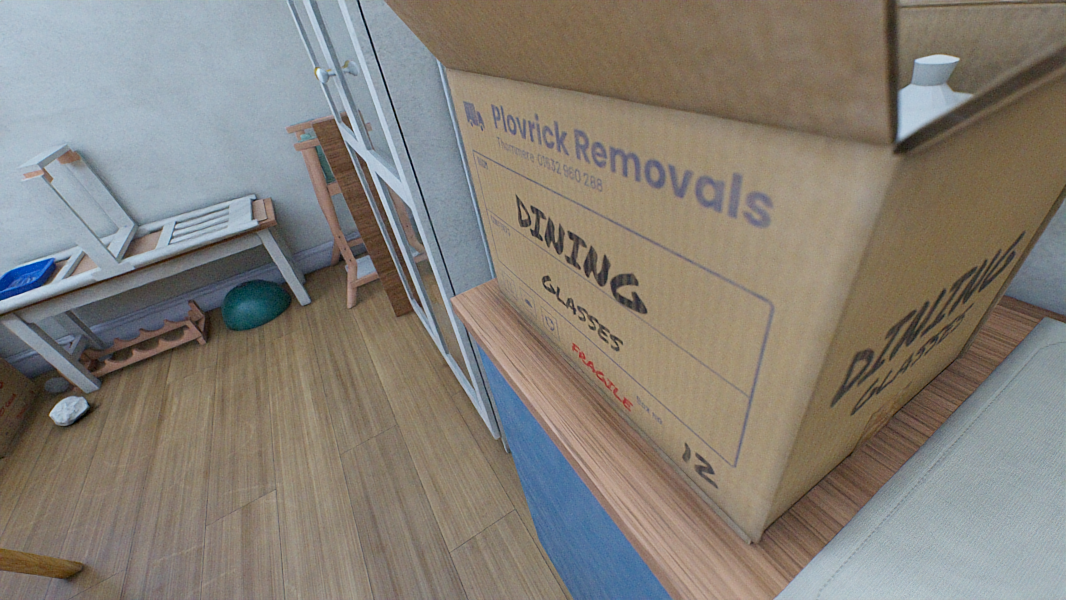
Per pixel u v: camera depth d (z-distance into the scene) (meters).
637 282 0.254
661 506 0.295
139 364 1.876
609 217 0.251
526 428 0.520
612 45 0.167
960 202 0.170
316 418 1.476
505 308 0.500
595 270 0.293
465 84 0.350
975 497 0.270
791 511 0.281
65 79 1.576
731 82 0.139
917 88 0.245
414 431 1.372
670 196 0.200
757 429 0.216
